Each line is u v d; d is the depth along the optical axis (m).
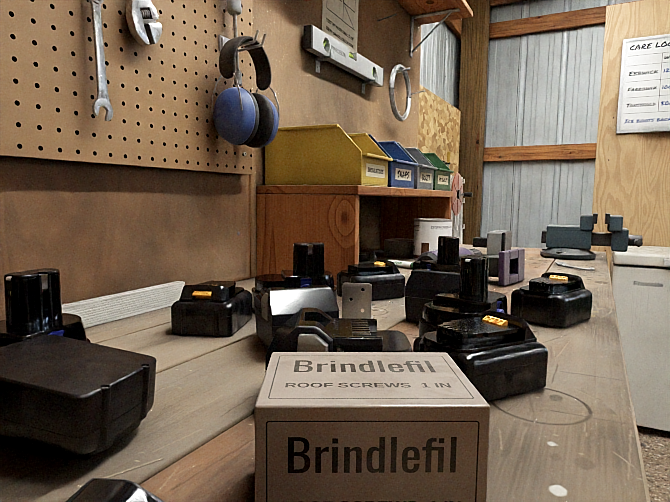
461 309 0.554
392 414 0.241
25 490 0.299
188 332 0.626
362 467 0.244
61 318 0.474
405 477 0.245
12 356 0.345
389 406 0.241
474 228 3.133
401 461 0.244
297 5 1.164
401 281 0.875
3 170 0.612
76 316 0.482
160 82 0.790
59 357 0.353
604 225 2.801
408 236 1.651
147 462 0.330
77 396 0.301
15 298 0.435
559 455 0.346
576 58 2.950
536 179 3.108
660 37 2.594
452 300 0.585
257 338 0.621
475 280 0.587
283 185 1.030
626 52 2.673
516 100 3.120
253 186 1.056
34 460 0.332
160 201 0.833
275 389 0.259
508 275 1.004
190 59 0.844
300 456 0.242
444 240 0.895
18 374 0.319
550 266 1.369
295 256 0.764
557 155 3.005
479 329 0.452
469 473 0.245
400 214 1.657
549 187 3.078
